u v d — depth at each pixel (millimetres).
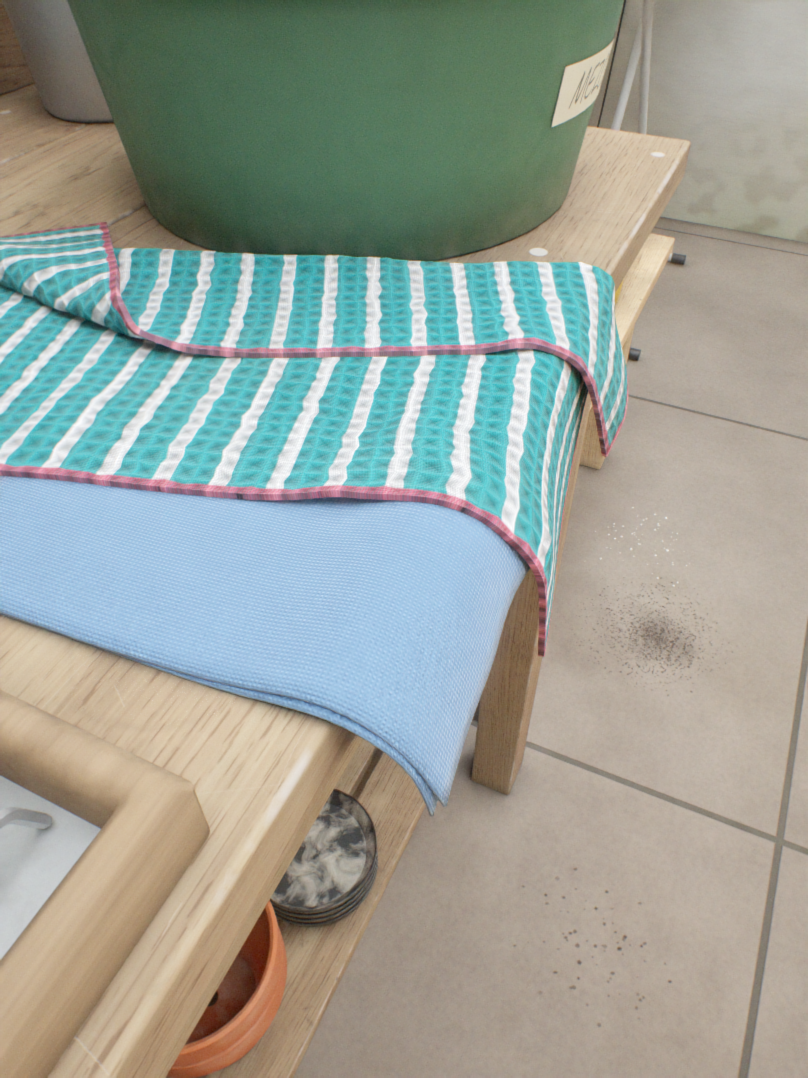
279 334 380
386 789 955
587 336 388
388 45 350
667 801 1155
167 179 437
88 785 191
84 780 191
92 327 392
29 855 199
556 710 1268
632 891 1062
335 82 361
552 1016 955
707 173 2509
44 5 567
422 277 419
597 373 392
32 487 304
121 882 175
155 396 346
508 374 357
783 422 1818
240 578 270
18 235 471
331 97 367
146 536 285
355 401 344
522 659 943
